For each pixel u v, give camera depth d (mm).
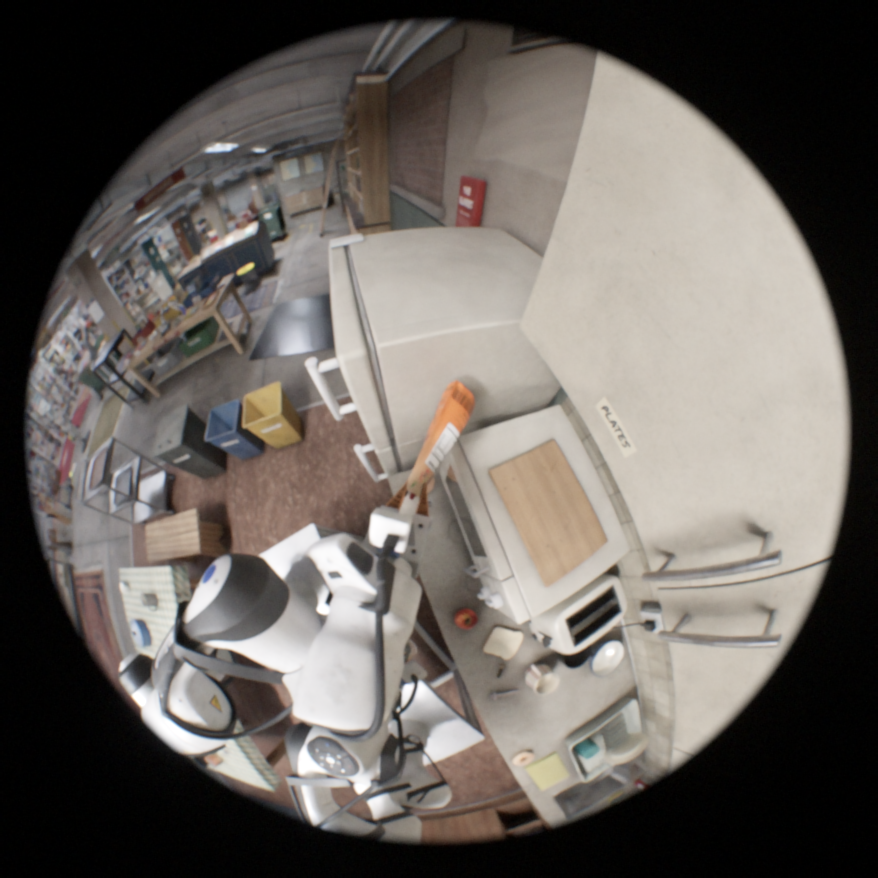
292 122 1565
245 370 2139
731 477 107
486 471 557
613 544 478
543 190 456
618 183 110
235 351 2276
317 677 112
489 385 569
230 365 2173
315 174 4685
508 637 572
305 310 2596
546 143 325
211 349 2040
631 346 194
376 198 1841
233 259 2570
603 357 236
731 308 78
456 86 333
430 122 648
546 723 391
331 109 1621
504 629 585
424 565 689
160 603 511
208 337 1976
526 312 344
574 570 453
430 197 1097
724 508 113
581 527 485
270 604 141
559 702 437
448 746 395
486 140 487
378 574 167
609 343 221
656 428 189
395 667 144
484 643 569
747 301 61
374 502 1644
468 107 406
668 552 181
